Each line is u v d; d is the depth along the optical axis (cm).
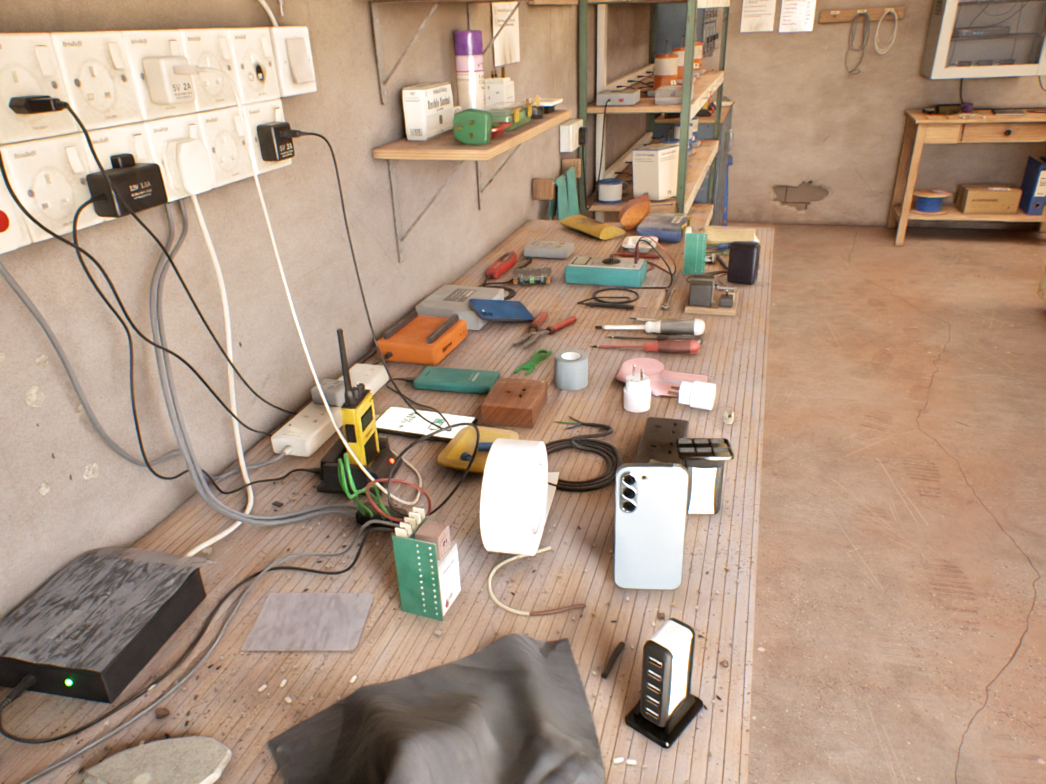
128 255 88.1
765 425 298.7
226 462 108.4
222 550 91.0
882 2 501.2
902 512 244.9
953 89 510.1
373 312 145.3
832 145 544.3
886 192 547.1
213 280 101.9
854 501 251.1
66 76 73.9
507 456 83.0
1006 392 316.7
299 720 68.4
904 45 507.5
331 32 123.1
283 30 105.5
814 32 518.6
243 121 83.4
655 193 293.3
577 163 263.7
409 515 79.1
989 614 203.7
